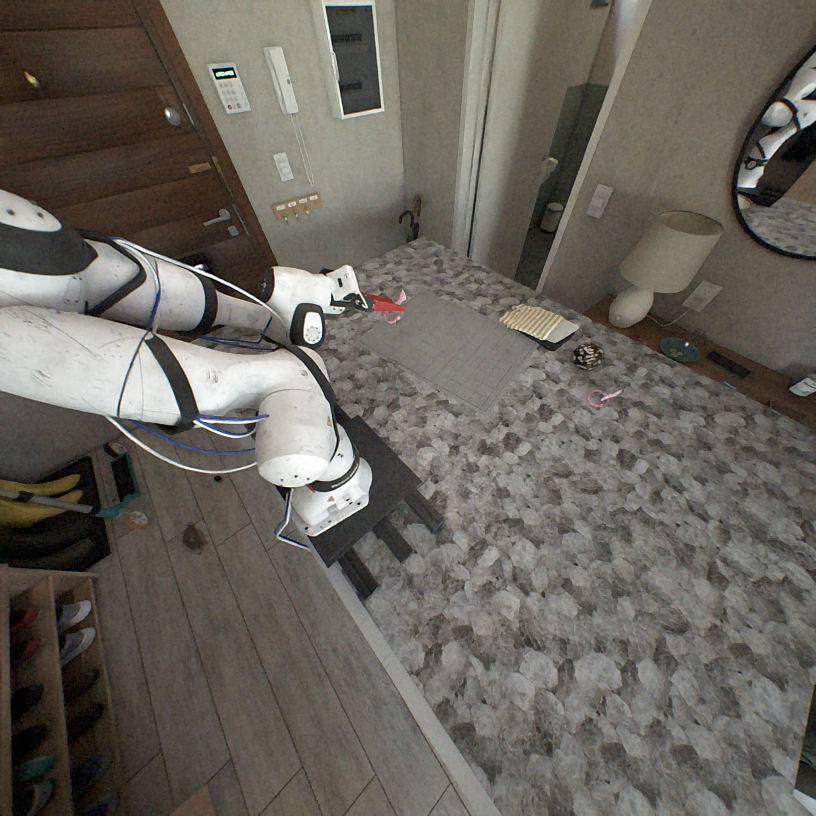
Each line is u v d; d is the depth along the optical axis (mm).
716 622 599
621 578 646
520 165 1945
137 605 1371
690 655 569
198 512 1621
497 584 641
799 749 496
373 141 1815
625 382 977
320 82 1480
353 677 1218
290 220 1782
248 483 1717
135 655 1265
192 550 1508
